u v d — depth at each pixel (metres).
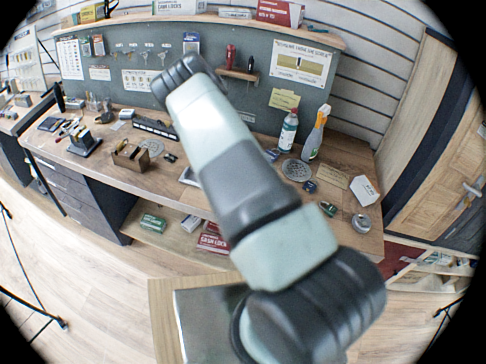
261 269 0.192
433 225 0.707
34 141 0.841
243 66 0.767
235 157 0.248
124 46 0.811
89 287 1.212
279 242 0.197
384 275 1.087
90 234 1.474
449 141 0.476
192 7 0.668
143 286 1.290
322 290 0.177
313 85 0.735
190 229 1.277
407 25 0.557
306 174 0.805
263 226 0.208
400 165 0.761
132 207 1.375
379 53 0.704
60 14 0.882
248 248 0.200
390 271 1.043
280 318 0.162
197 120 0.287
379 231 0.668
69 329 0.972
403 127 0.774
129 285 1.279
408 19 0.535
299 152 0.893
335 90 0.897
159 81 0.333
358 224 0.657
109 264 1.350
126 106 1.036
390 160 0.861
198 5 0.680
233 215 0.221
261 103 0.852
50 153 0.795
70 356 0.839
